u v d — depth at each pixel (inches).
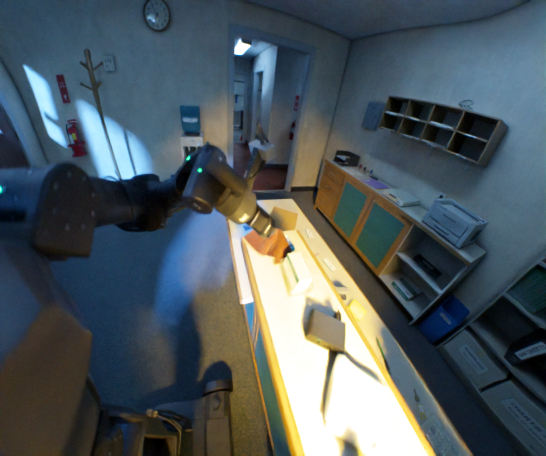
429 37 54.27
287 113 153.38
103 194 10.52
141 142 87.76
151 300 56.33
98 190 10.13
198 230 87.89
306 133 116.61
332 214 101.20
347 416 10.03
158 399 37.35
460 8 37.98
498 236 43.45
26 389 3.52
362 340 14.51
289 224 49.42
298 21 80.00
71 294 51.81
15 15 45.33
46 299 4.60
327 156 126.83
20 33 47.41
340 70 99.96
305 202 127.76
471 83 45.05
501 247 42.73
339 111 109.98
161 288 60.38
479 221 42.80
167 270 66.70
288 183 134.50
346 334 14.72
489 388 37.67
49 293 4.82
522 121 34.83
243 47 138.59
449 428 17.70
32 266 4.61
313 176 138.71
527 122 33.98
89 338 6.74
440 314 51.72
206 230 88.72
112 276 60.44
